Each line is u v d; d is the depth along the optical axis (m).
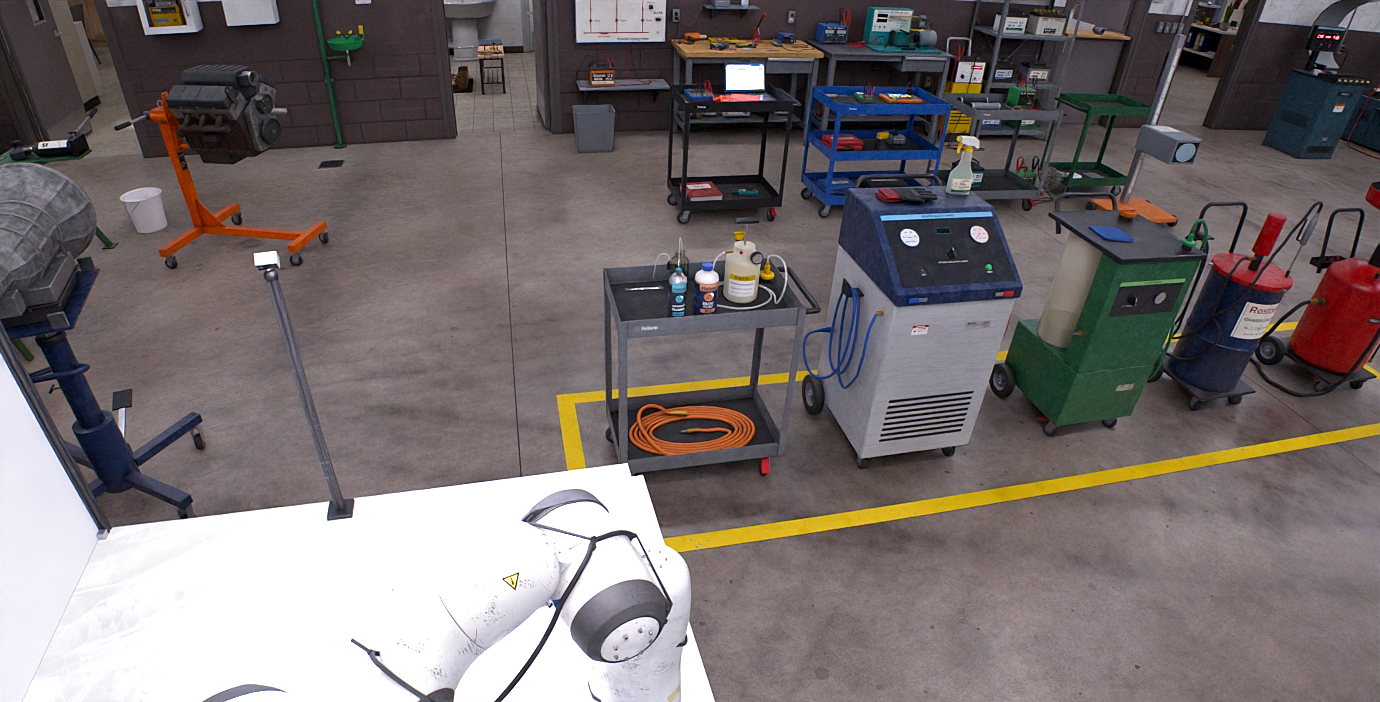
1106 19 8.204
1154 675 2.444
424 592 0.720
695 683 1.444
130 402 3.094
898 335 2.857
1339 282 3.731
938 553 2.907
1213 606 2.695
